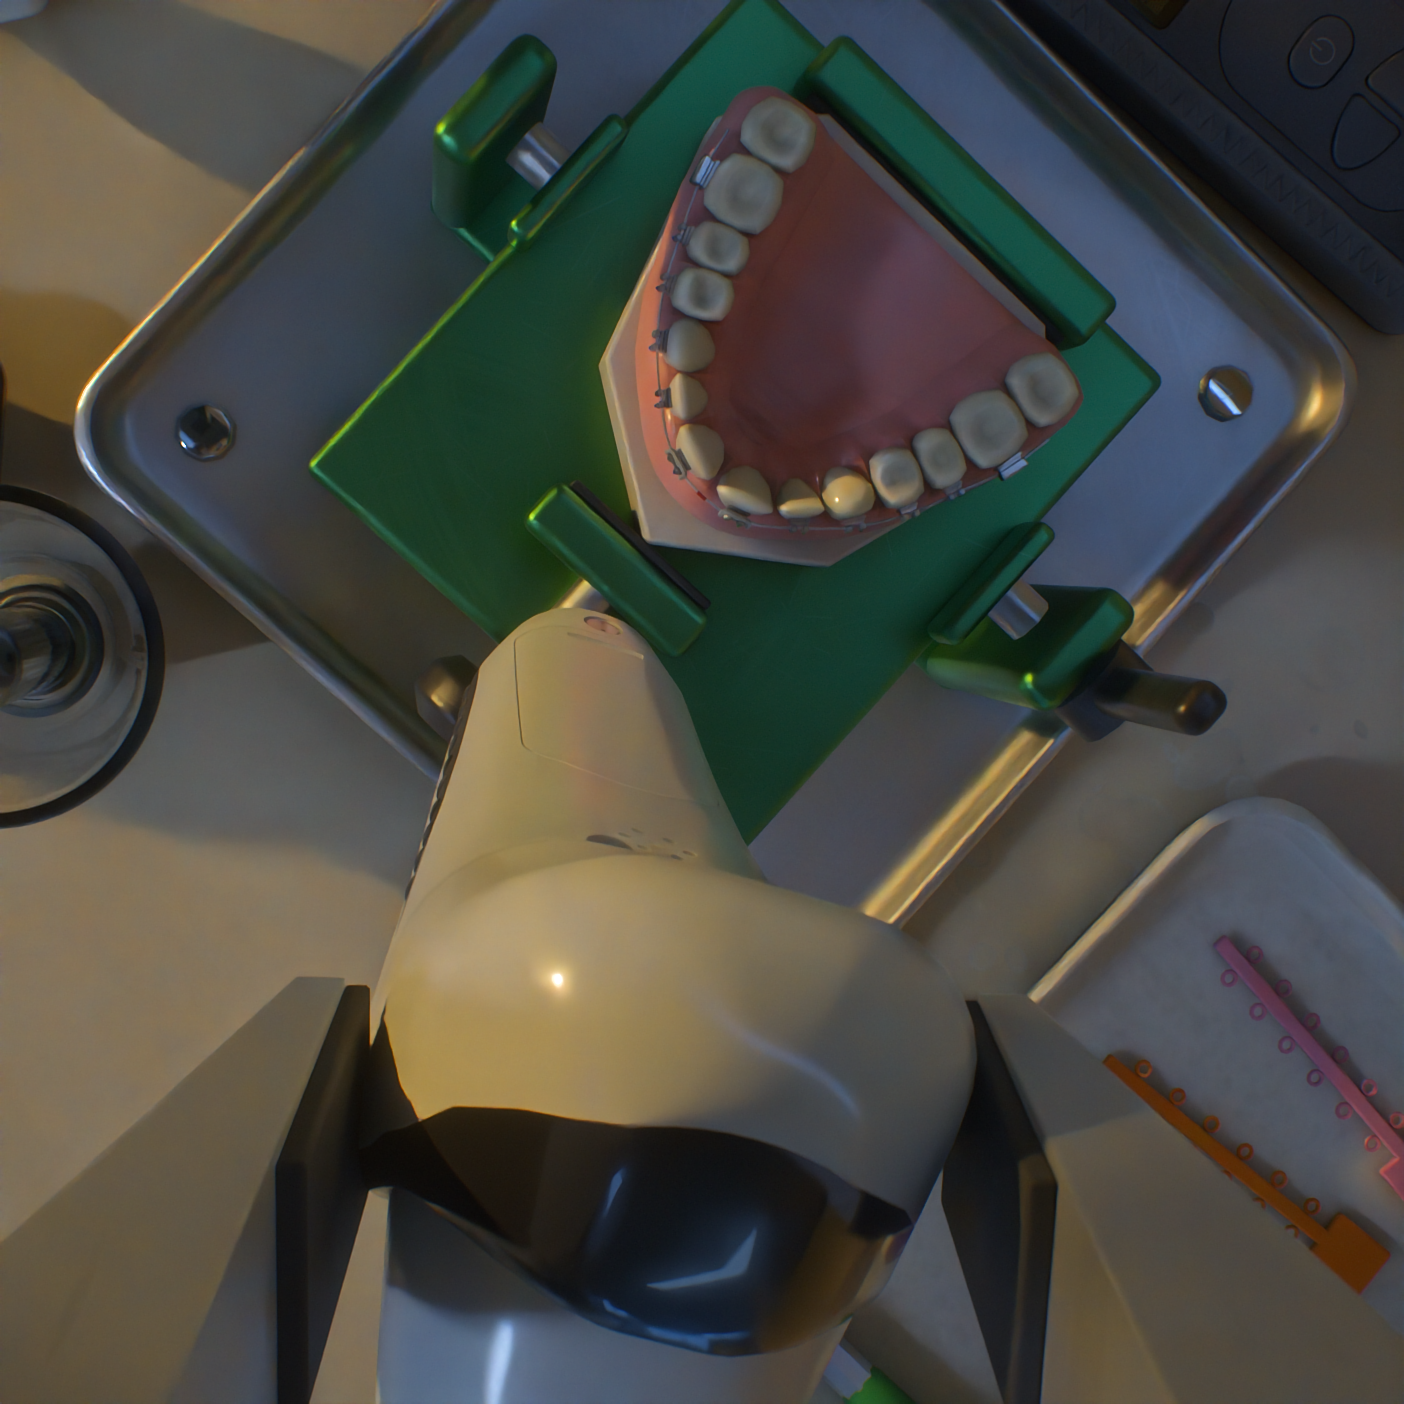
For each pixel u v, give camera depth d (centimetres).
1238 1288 11.6
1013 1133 13.8
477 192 33.0
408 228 36.2
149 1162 12.7
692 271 28.5
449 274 36.3
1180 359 38.1
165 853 36.7
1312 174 36.2
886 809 38.0
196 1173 12.6
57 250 35.8
